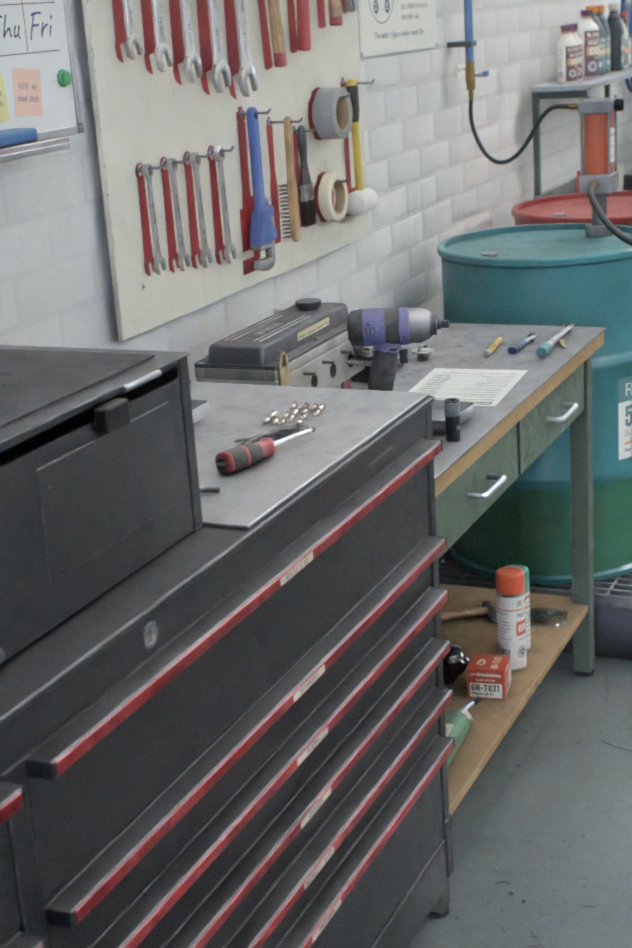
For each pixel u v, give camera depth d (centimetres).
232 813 187.2
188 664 171.2
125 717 159.3
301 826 203.3
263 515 193.8
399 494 237.3
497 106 473.5
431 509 250.9
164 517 182.7
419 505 246.0
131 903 169.6
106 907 164.4
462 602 384.4
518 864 303.8
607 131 398.3
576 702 370.6
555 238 411.6
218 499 200.8
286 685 199.8
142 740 169.0
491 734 315.3
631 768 337.8
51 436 159.7
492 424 286.6
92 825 160.6
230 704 188.4
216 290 306.6
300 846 211.3
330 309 303.8
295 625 204.7
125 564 175.2
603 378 384.4
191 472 188.2
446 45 428.3
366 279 386.1
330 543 205.9
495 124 473.3
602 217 390.9
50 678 151.2
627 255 377.7
